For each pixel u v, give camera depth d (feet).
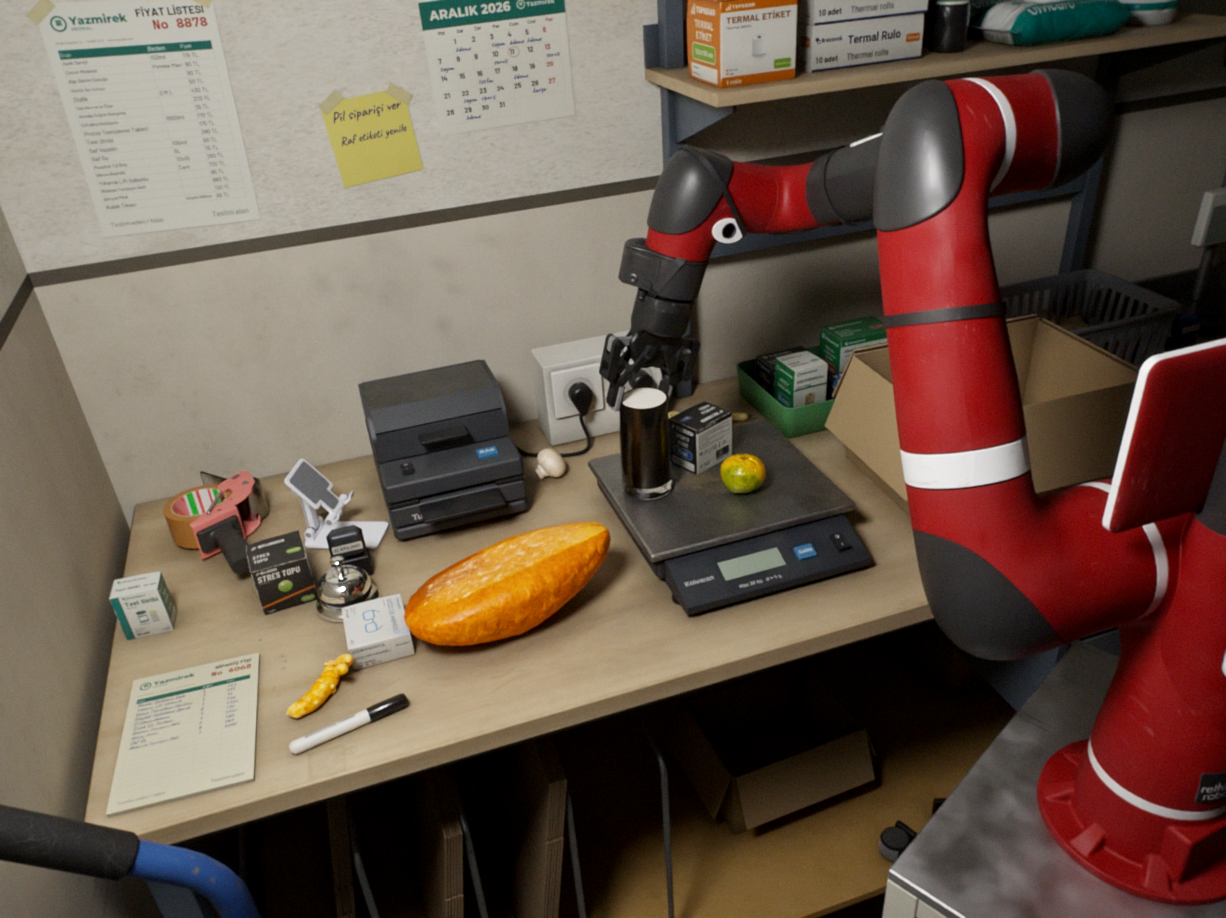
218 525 4.519
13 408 3.773
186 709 3.685
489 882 5.423
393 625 3.878
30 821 2.140
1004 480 2.690
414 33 4.426
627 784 5.952
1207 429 2.526
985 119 2.571
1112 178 6.116
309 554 4.551
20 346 4.037
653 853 5.514
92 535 4.422
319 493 4.517
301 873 5.557
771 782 5.382
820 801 5.746
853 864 5.366
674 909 5.204
